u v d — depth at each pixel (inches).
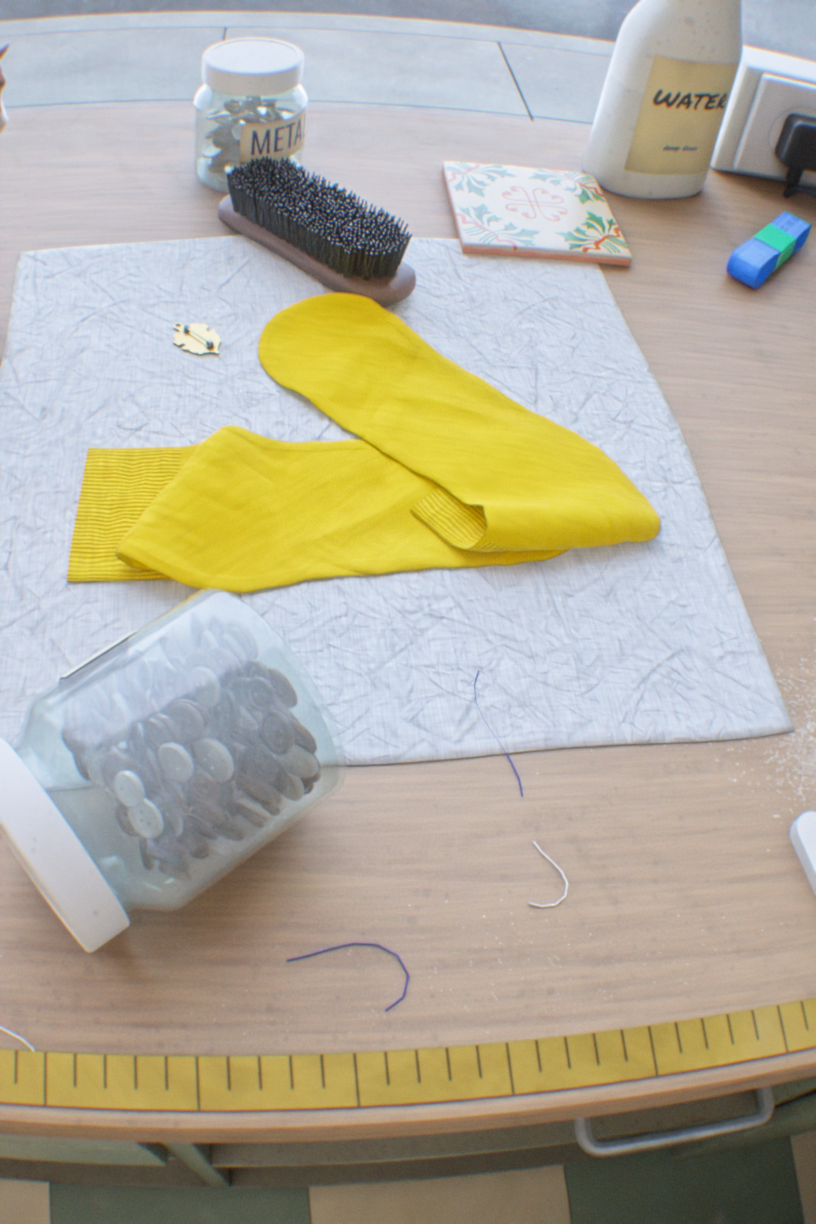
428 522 17.10
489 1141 28.71
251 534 16.36
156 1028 11.69
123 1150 20.35
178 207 22.43
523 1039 12.26
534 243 22.57
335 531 16.80
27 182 22.65
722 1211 41.14
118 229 21.64
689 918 13.56
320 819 13.81
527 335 20.86
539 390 19.81
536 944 13.09
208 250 21.37
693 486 18.75
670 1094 12.11
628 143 24.07
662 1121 29.59
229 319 19.97
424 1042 12.09
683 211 25.42
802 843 14.20
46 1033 11.39
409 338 19.96
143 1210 38.30
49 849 10.14
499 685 15.50
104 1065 11.24
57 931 12.24
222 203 21.68
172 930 12.53
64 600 15.36
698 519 18.24
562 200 24.07
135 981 12.02
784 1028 12.60
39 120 24.77
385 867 13.51
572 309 21.67
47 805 10.29
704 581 17.34
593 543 17.11
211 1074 11.41
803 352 22.19
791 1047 12.44
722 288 23.28
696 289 23.05
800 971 13.20
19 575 15.51
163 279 20.57
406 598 16.28
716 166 27.22
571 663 15.93
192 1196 39.11
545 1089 11.82
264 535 16.43
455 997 12.51
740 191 26.84
